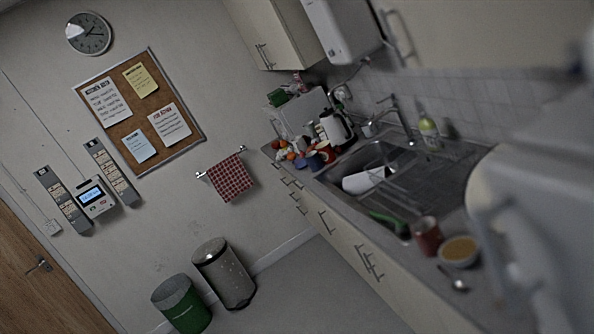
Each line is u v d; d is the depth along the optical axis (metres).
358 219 1.687
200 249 3.197
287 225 3.553
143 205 3.168
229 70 3.147
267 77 3.242
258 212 3.452
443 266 1.233
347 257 2.695
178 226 3.280
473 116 1.676
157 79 2.996
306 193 2.727
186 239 3.321
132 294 3.285
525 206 0.534
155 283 3.321
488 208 0.550
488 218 0.545
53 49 2.785
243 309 3.201
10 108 2.783
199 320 3.184
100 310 3.226
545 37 0.760
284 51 2.307
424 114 1.821
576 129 0.526
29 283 3.047
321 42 2.085
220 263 3.113
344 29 1.878
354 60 1.927
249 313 3.120
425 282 1.228
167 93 3.035
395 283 1.822
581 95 0.590
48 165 2.917
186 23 2.992
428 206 1.539
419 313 1.731
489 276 1.120
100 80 2.888
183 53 3.028
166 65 3.011
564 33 0.722
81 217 2.990
